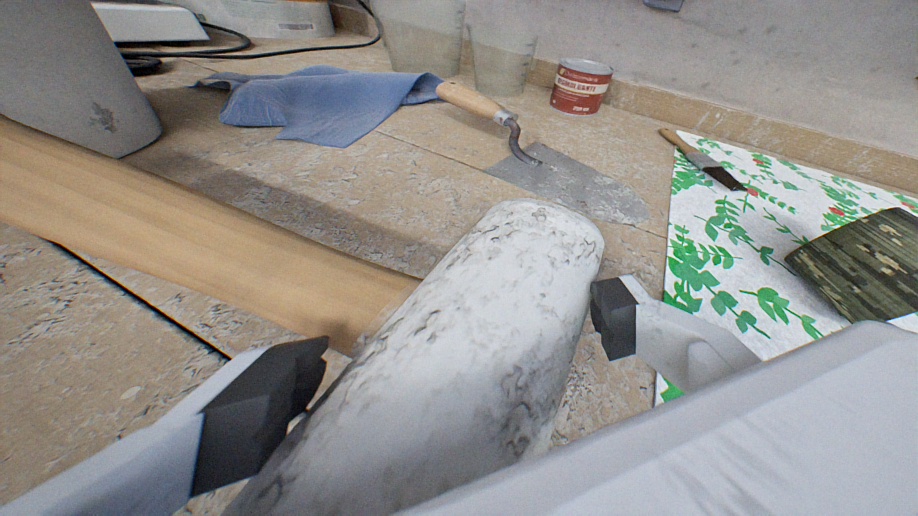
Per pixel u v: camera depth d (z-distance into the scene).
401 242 0.176
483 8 0.555
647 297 0.075
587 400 0.123
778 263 0.225
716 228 0.251
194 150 0.213
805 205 0.324
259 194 0.188
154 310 0.123
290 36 0.522
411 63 0.534
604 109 0.512
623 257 0.201
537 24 0.535
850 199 0.362
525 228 0.088
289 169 0.215
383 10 0.646
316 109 0.292
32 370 0.100
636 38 0.486
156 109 0.250
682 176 0.329
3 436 0.087
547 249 0.083
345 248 0.165
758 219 0.278
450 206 0.213
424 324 0.063
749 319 0.173
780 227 0.273
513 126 0.271
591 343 0.145
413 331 0.062
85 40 0.164
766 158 0.441
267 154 0.225
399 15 0.638
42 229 0.081
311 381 0.057
